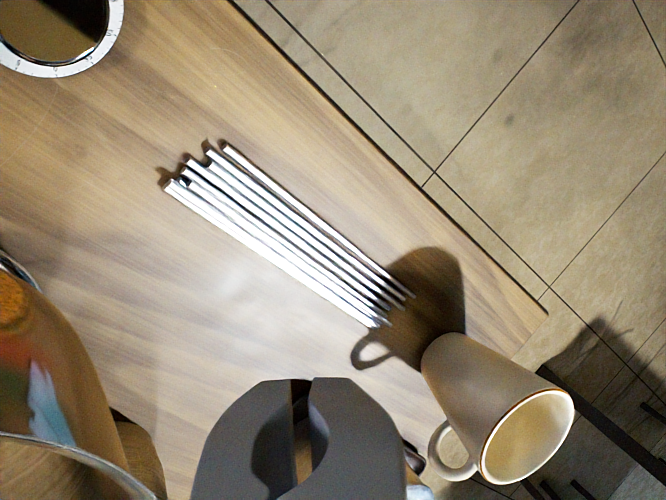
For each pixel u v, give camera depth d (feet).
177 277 1.467
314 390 0.833
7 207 1.240
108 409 1.000
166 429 1.640
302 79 1.397
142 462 1.473
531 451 1.809
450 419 1.786
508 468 1.778
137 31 1.210
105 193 1.312
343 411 0.766
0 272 1.073
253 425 0.742
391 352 1.892
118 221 1.349
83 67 1.171
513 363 1.780
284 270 1.574
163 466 1.687
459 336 1.925
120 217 1.347
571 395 6.102
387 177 1.612
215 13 1.259
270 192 1.480
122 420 1.568
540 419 1.826
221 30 1.277
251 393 0.835
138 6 1.192
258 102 1.375
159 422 1.620
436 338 1.943
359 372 1.867
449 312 1.931
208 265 1.490
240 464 0.674
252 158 1.424
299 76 1.391
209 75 1.304
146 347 1.510
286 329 1.676
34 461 1.272
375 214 1.646
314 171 1.509
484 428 1.631
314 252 1.588
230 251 1.500
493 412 1.630
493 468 1.756
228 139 1.380
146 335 1.496
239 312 1.586
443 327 1.947
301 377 1.773
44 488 1.225
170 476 1.712
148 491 0.780
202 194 1.367
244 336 1.625
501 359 1.789
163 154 1.331
